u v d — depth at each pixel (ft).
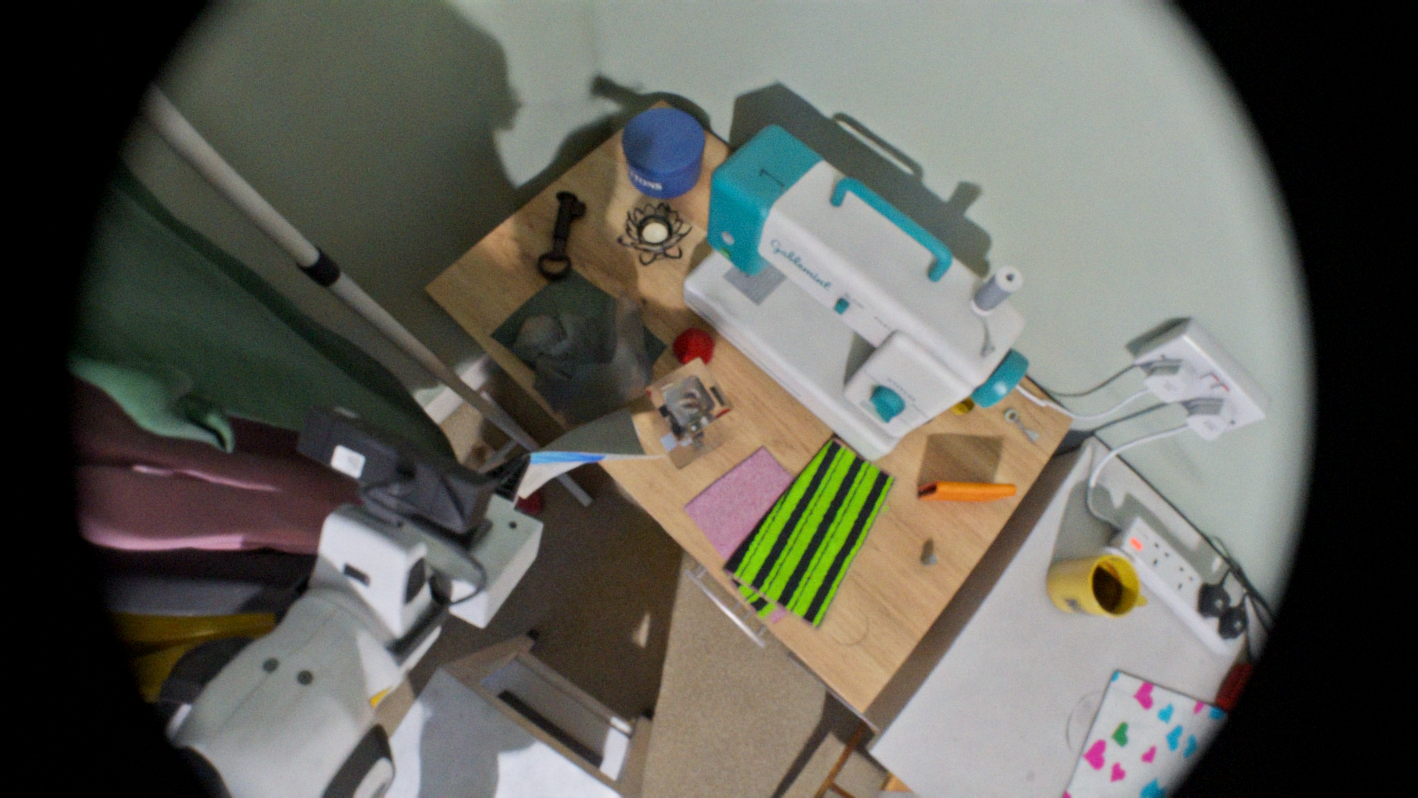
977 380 1.714
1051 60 1.582
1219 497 2.258
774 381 2.670
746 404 2.632
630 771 2.958
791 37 2.278
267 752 0.790
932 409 1.926
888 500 2.499
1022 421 2.626
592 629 4.541
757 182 1.894
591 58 3.419
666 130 2.841
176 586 1.386
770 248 2.008
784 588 2.358
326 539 1.061
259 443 2.000
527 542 1.428
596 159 3.067
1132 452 2.539
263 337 1.646
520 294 2.796
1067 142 1.746
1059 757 2.147
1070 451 2.907
